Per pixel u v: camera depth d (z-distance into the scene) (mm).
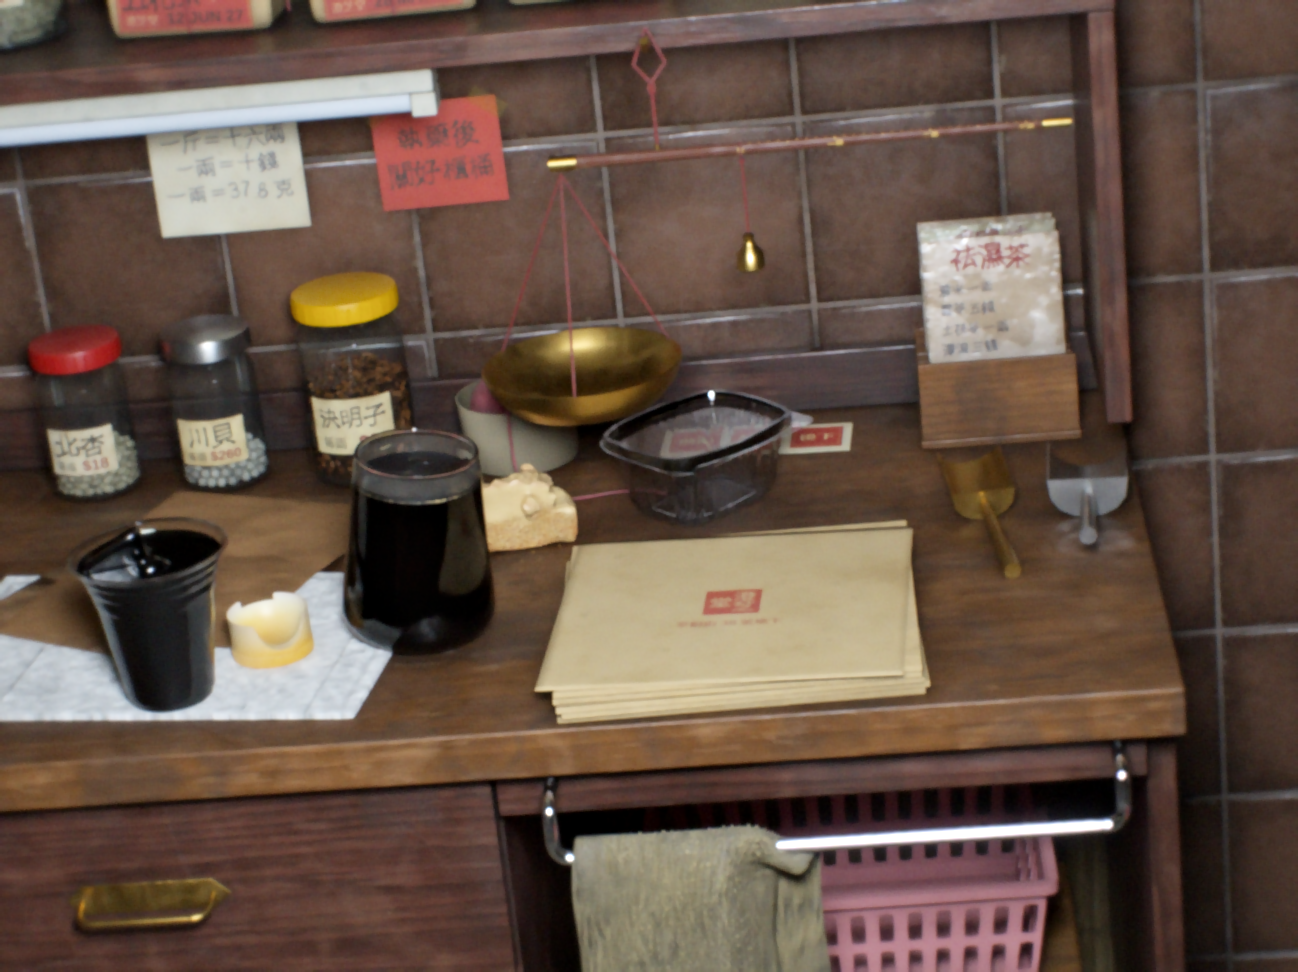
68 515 2491
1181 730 2029
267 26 2298
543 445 2458
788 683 2044
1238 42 2417
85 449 2490
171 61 2243
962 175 2470
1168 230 2478
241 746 2078
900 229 2490
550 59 2453
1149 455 2551
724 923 2046
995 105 2449
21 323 2563
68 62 2271
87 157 2505
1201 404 2532
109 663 2210
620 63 2451
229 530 2421
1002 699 2029
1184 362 2519
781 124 2464
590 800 2101
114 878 2141
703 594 2174
